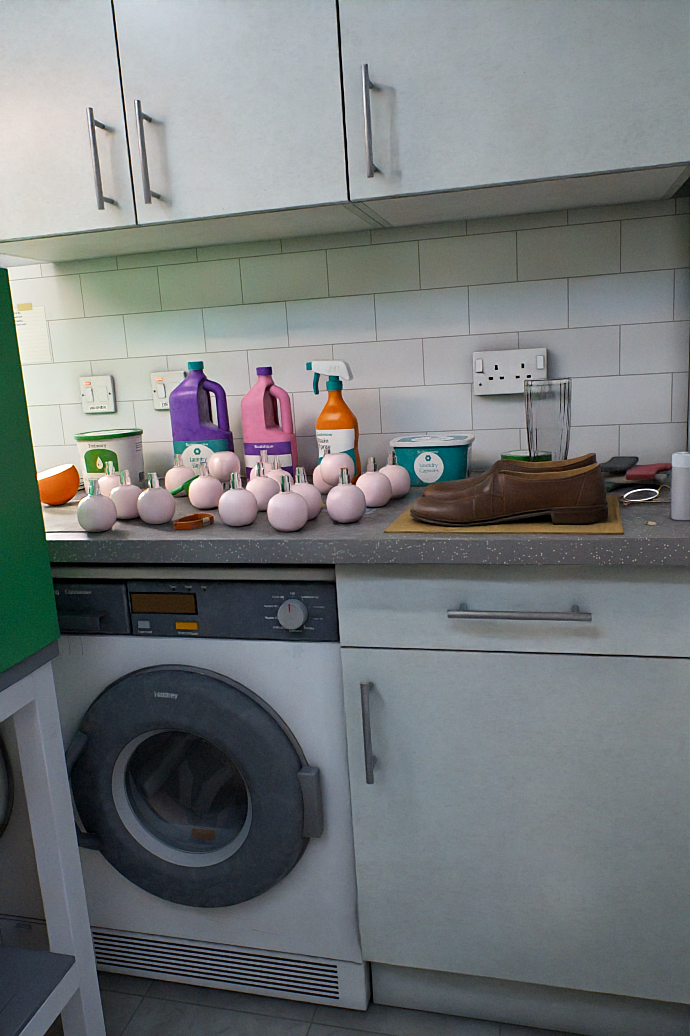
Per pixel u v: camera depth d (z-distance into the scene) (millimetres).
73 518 1427
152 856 1378
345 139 1306
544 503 1130
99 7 1349
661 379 1555
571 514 1118
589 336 1570
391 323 1660
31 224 1464
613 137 1201
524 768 1187
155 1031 1397
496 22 1207
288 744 1289
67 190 1433
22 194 1456
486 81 1227
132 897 1463
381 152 1287
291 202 1339
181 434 1644
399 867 1276
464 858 1244
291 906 1380
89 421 1882
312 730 1296
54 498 1544
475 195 1332
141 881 1393
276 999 1450
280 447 1614
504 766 1194
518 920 1244
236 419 1790
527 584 1126
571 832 1190
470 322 1620
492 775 1202
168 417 1830
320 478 1500
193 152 1362
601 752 1152
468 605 1154
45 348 1869
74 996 1292
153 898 1451
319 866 1349
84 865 1475
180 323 1774
